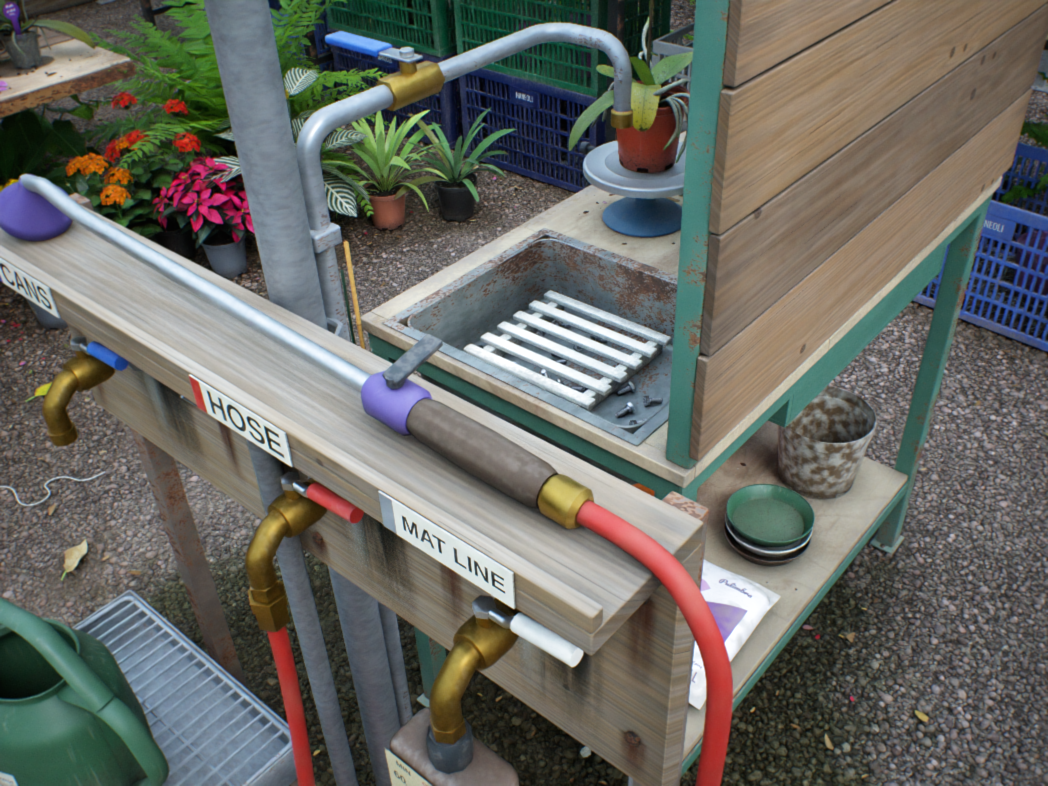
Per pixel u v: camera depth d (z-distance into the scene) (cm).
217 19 75.5
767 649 158.6
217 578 202.6
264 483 97.7
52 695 105.7
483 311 139.3
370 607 116.4
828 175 99.2
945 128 122.1
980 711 171.6
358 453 72.8
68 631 111.5
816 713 172.6
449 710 71.8
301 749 99.5
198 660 135.8
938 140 121.8
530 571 60.8
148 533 213.7
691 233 87.9
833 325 117.4
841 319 118.9
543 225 147.8
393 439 73.9
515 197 338.3
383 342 129.1
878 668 179.7
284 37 316.1
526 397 114.1
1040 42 140.5
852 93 96.2
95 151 325.6
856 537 177.6
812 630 186.7
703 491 188.5
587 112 135.0
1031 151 273.1
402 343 125.2
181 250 305.9
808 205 98.2
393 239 317.0
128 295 92.0
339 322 95.8
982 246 254.3
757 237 91.8
